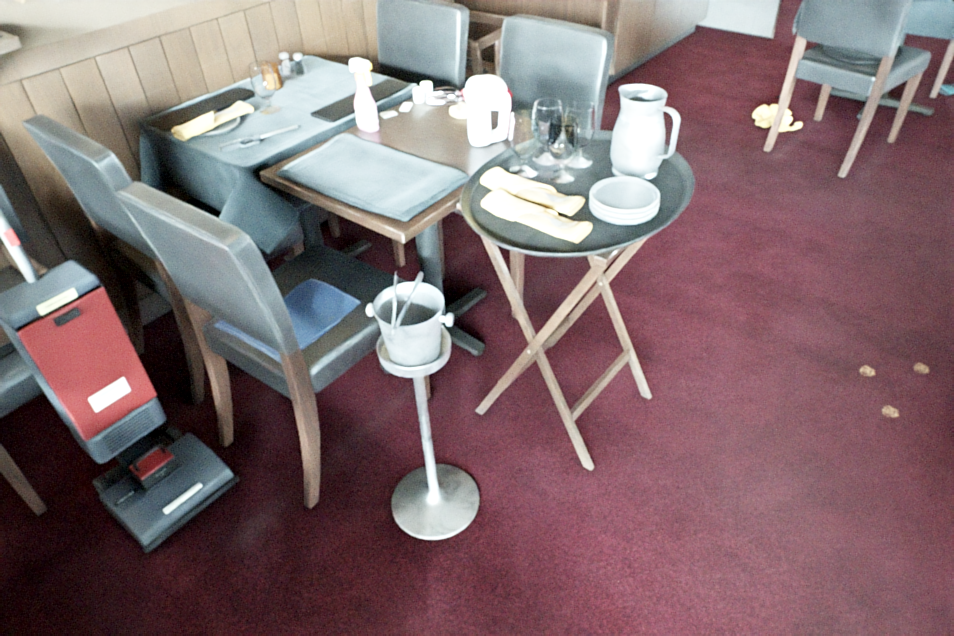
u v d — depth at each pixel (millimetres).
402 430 2227
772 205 3184
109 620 1773
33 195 2228
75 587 1850
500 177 1796
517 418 2244
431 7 2696
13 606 1815
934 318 2530
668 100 4162
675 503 1968
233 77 2624
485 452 2142
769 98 4117
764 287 2716
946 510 1911
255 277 1504
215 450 2197
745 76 4399
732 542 1865
